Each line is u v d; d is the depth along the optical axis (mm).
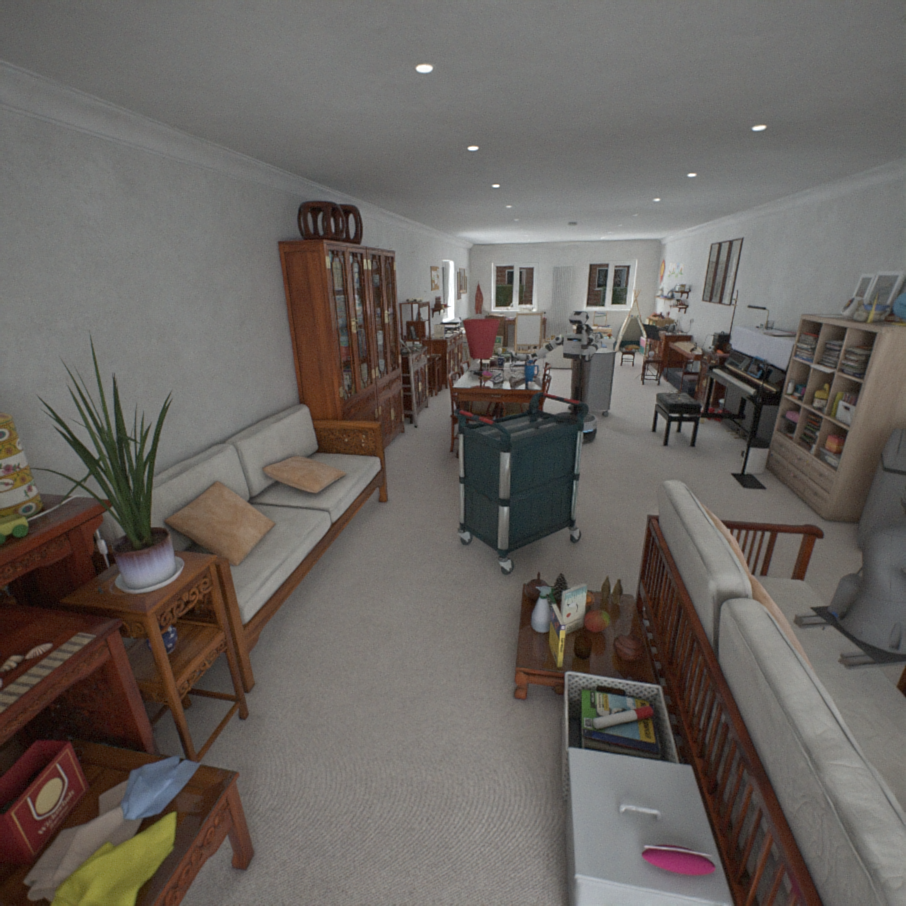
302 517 2905
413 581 3014
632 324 11806
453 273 10347
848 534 3457
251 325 3375
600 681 1946
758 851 1227
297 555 2605
